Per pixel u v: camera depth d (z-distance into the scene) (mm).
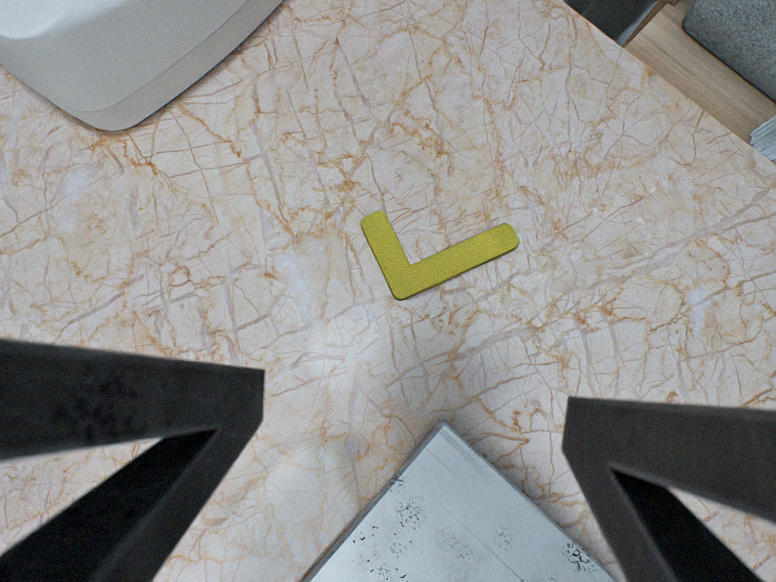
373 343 310
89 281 314
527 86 341
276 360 307
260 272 316
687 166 332
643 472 69
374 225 314
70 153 328
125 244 318
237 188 325
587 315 314
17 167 326
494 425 302
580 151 333
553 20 350
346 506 293
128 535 63
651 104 340
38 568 59
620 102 340
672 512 71
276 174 327
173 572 286
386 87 339
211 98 336
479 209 325
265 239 320
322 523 291
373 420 302
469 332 312
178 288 314
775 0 514
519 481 297
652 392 307
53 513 290
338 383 305
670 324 314
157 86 309
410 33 346
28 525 289
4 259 315
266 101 336
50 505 291
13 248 317
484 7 351
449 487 282
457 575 274
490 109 337
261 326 310
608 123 337
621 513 74
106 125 317
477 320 313
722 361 311
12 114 332
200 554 288
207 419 79
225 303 313
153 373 64
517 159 332
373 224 314
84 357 52
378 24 347
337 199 325
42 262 315
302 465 297
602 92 341
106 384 56
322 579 273
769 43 548
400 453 299
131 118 318
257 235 320
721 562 64
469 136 334
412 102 338
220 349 308
